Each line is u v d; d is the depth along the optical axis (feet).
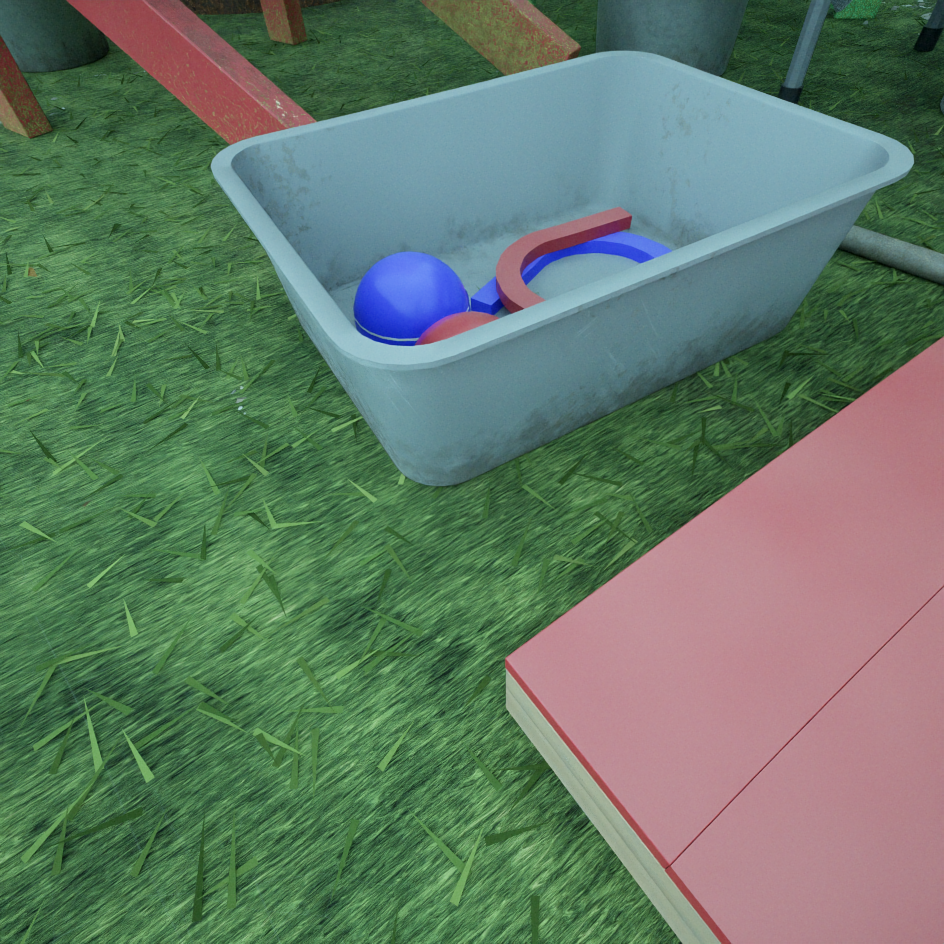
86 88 3.474
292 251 1.296
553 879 0.960
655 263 1.215
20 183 2.691
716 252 1.242
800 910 0.743
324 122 1.762
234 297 2.068
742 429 1.580
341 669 1.193
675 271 1.213
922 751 0.854
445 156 1.962
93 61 3.781
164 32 2.127
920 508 1.120
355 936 0.924
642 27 3.019
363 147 1.820
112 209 2.514
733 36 3.132
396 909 0.942
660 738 0.873
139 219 2.452
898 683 0.915
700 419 1.609
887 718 0.883
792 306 1.721
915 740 0.863
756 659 0.944
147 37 2.198
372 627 1.249
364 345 1.075
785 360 1.752
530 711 0.987
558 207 2.299
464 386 1.192
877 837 0.789
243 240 2.320
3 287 2.138
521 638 1.222
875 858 0.775
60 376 1.816
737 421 1.600
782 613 0.993
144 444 1.621
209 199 2.551
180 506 1.478
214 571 1.352
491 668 1.183
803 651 0.950
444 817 1.020
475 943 0.913
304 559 1.364
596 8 4.221
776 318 1.724
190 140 2.963
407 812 1.027
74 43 3.645
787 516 1.118
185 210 2.493
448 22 3.075
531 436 1.480
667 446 1.546
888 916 0.738
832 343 1.794
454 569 1.333
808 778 0.835
